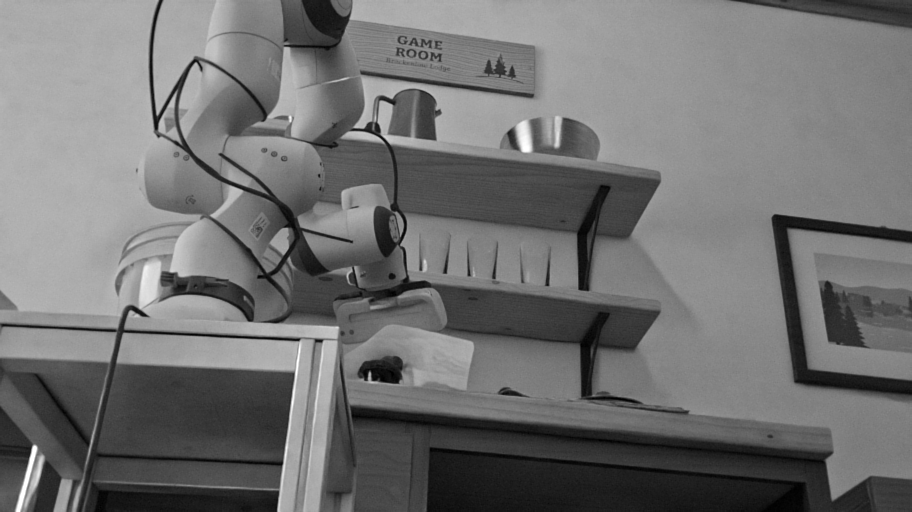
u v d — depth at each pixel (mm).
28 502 1351
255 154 1384
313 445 1017
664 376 2354
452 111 2643
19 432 1456
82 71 2518
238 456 1388
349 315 1862
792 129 2804
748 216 2628
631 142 2689
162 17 2644
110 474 1387
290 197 1384
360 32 2702
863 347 2470
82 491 946
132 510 1442
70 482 1377
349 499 1380
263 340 1076
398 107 2423
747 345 2432
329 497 1381
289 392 1199
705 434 1629
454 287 2156
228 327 1080
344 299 1876
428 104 2432
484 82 2684
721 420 1646
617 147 2672
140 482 1383
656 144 2699
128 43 2584
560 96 2729
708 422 1641
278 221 1388
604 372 2334
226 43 1440
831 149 2791
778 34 2984
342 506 1375
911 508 1662
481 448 1594
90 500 1380
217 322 1082
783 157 2748
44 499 1415
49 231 2286
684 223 2583
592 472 1714
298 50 1637
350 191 1793
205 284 1263
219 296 1263
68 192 2343
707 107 2794
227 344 1072
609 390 2313
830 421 2365
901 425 2390
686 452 1647
